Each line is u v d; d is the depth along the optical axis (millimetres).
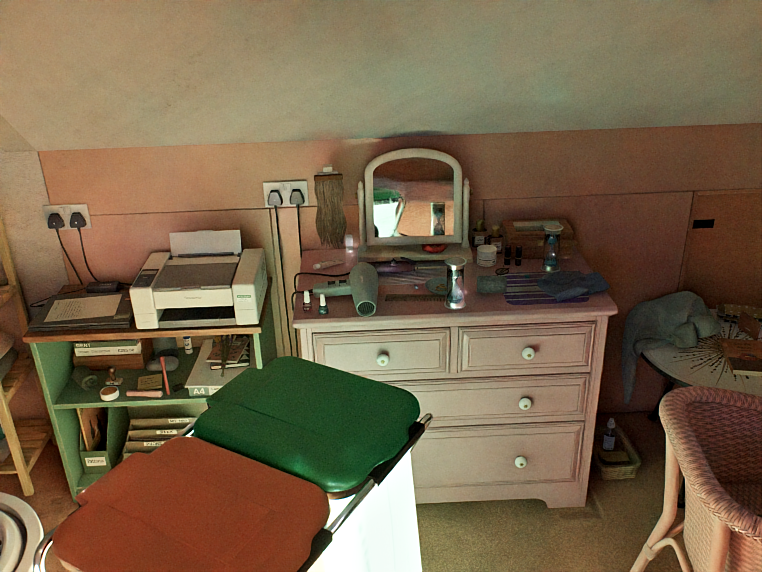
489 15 1840
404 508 1617
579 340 2200
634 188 2560
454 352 2225
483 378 2264
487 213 2584
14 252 2593
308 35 1888
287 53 1961
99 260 2618
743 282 2771
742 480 2016
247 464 1392
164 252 2489
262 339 2410
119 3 1733
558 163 2512
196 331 2304
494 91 2198
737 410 1965
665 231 2635
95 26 1813
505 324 2192
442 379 2264
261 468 1381
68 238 2577
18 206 2520
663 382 2921
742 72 2155
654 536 2091
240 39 1891
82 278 2647
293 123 2334
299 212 2561
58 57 1932
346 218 2576
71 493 2589
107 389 2457
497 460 2391
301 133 2401
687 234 2642
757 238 2692
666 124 2453
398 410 1532
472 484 2437
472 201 2563
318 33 1881
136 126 2308
